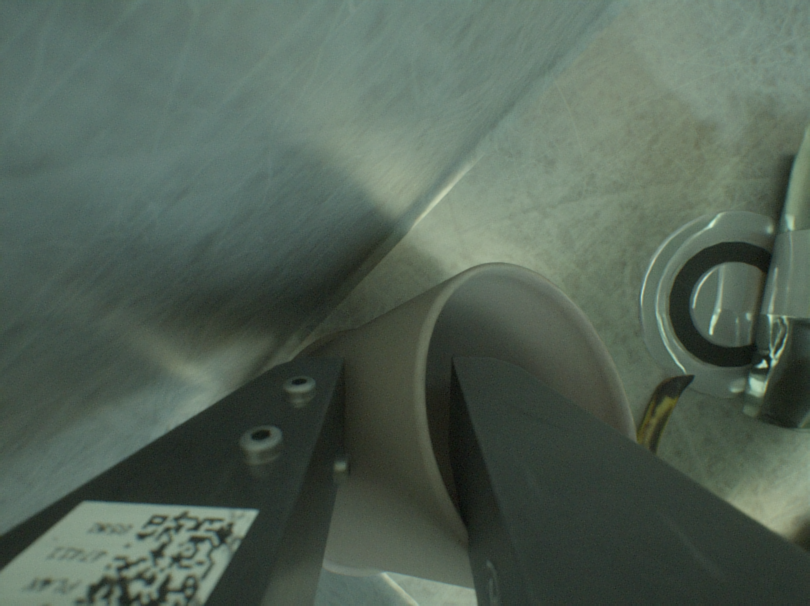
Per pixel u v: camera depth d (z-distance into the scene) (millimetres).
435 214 198
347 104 76
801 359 170
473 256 199
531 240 199
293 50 54
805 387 168
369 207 137
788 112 200
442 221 198
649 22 197
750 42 198
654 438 193
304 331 197
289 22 50
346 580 190
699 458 206
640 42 197
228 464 60
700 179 200
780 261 184
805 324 170
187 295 84
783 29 199
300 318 186
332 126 77
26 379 64
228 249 82
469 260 199
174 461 61
